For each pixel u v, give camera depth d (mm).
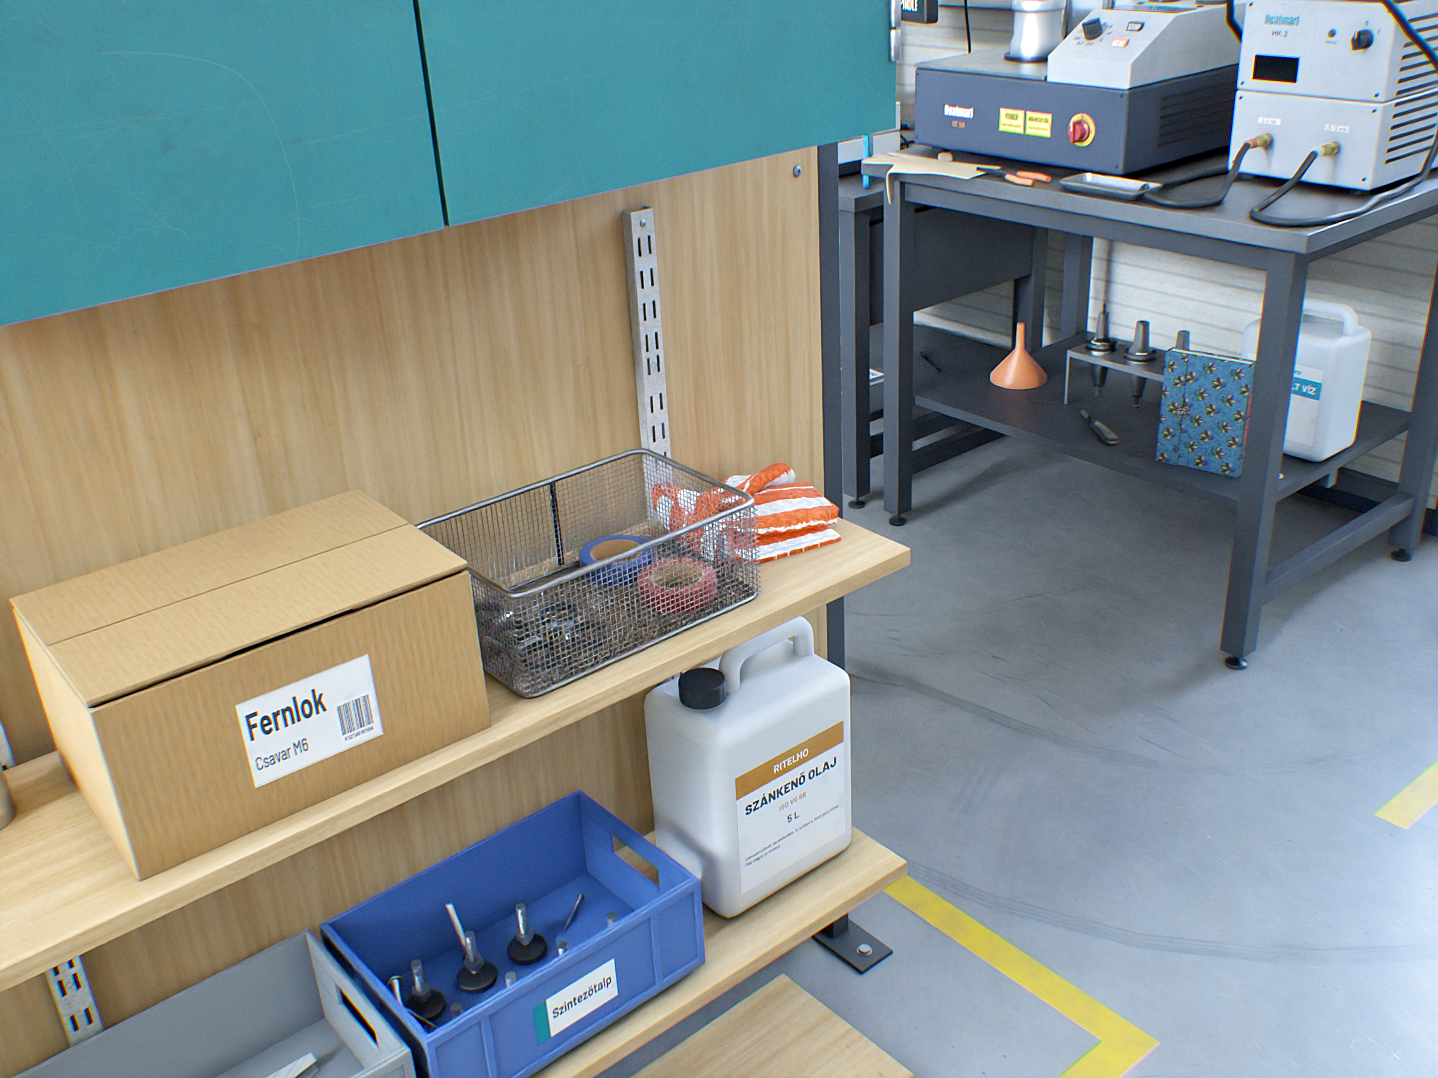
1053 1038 1753
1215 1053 1718
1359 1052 1708
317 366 1170
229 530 1118
